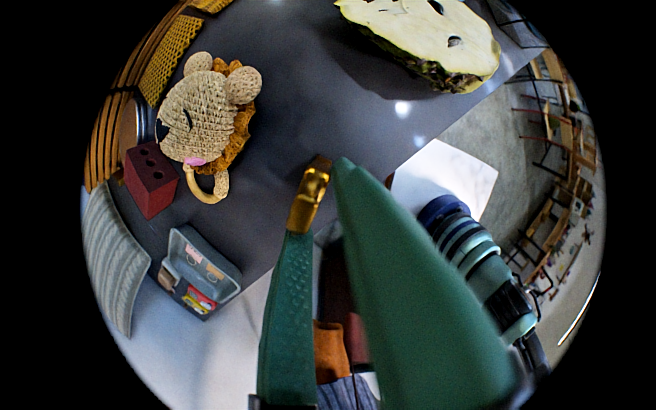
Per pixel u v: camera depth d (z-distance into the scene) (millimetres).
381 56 83
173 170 104
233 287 171
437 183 338
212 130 63
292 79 90
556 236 859
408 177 328
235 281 152
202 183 120
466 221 270
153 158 78
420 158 308
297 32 68
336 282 947
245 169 120
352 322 298
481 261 210
